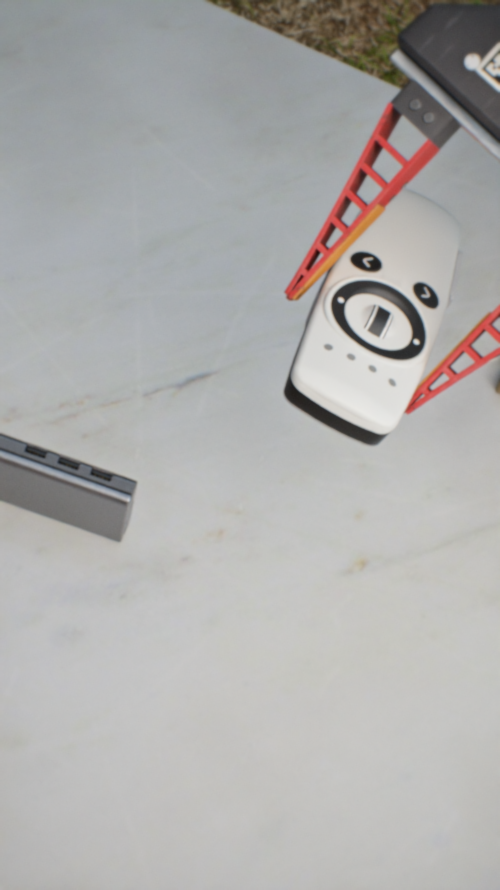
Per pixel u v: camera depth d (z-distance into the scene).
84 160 0.986
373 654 0.847
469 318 0.970
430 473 0.910
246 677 0.829
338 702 0.830
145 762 0.797
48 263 0.943
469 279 0.986
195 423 0.902
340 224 0.577
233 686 0.825
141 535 0.861
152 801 0.788
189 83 1.032
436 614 0.865
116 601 0.839
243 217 0.983
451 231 0.642
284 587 0.859
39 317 0.922
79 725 0.802
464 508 0.902
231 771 0.802
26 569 0.841
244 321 0.943
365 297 0.585
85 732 0.800
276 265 0.968
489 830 0.807
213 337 0.934
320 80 1.051
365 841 0.794
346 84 1.053
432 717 0.834
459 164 1.033
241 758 0.806
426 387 0.574
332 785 0.806
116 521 0.832
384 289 0.589
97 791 0.786
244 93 1.035
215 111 1.023
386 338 0.574
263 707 0.822
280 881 0.778
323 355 0.555
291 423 0.912
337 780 0.808
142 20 1.054
